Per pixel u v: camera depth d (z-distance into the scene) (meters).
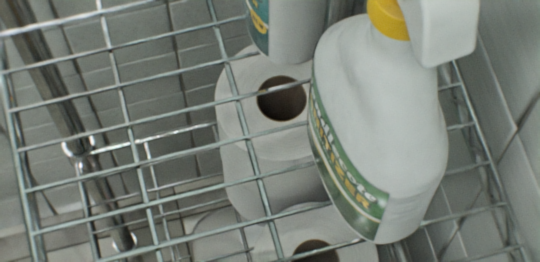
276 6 0.603
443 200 0.884
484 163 0.655
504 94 0.665
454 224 0.869
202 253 1.186
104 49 0.685
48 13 1.022
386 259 1.215
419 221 0.612
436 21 0.403
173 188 1.568
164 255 1.529
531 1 0.584
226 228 0.640
